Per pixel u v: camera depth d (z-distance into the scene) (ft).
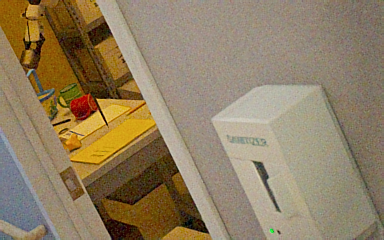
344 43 3.215
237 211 4.729
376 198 3.557
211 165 4.706
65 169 8.212
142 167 9.734
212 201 4.924
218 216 4.943
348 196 3.512
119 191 17.244
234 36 3.832
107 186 9.540
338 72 3.336
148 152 9.767
